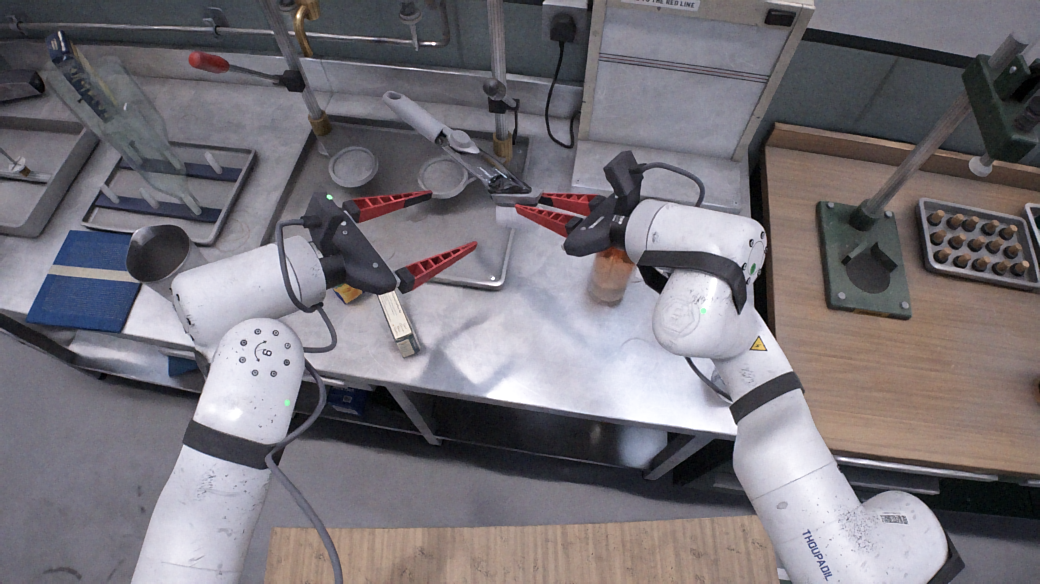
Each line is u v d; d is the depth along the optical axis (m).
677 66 1.011
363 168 1.126
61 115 1.307
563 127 1.281
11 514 1.639
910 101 1.122
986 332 1.047
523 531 1.045
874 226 1.136
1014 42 0.713
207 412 0.423
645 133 1.178
